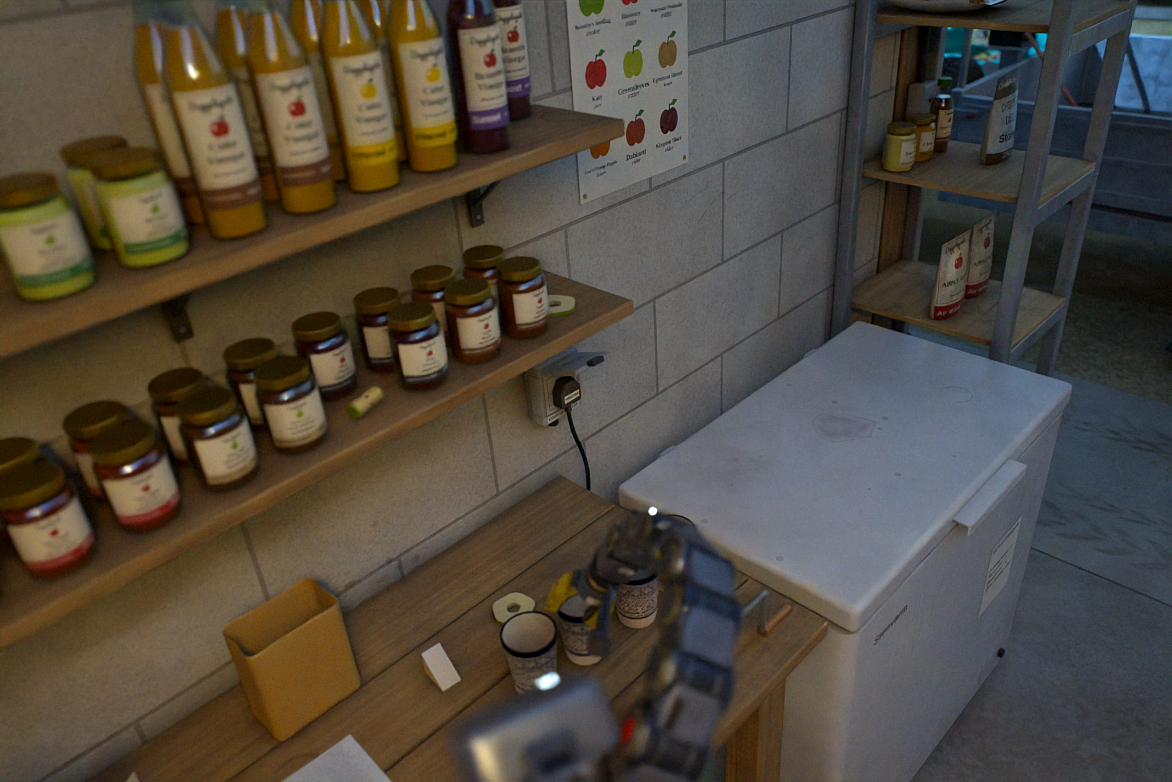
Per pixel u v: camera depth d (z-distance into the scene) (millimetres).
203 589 1275
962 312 2252
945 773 2100
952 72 3808
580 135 1209
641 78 1575
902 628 1623
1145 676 2295
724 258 1938
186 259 908
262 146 1010
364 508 1440
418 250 1353
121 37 979
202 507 1016
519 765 550
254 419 1129
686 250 1832
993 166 2125
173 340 1128
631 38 1526
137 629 1221
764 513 1635
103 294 844
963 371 2009
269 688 1215
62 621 1142
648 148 1646
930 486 1668
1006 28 1817
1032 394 1909
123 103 1001
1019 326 2169
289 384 1050
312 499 1360
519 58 1256
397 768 1216
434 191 1067
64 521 908
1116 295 4107
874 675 1593
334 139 1068
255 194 942
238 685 1361
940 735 2109
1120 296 4095
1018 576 2161
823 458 1767
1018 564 2120
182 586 1249
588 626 1174
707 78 1706
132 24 983
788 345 2263
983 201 3771
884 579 1473
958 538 1695
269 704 1226
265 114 944
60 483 908
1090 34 1808
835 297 2338
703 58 1679
